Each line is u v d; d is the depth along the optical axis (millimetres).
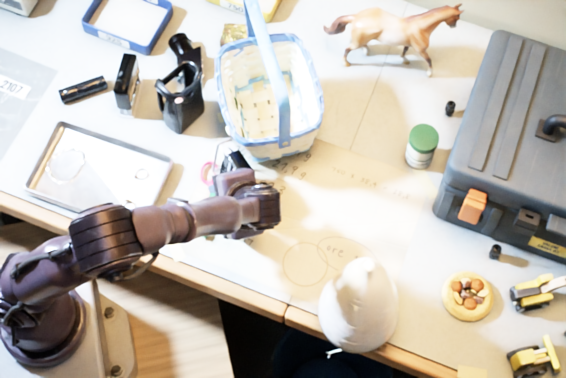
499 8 1615
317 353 2263
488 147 1349
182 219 1059
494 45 1437
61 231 1467
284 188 1493
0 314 1229
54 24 1633
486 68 1417
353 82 1590
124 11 1642
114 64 1597
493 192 1344
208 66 1599
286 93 1301
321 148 1528
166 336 1556
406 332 1387
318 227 1463
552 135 1360
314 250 1444
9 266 1188
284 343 2072
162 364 1534
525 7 1589
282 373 2150
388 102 1573
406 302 1408
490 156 1347
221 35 1609
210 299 1588
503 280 1428
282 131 1370
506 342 1383
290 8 1660
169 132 1537
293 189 1493
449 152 1530
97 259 976
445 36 1638
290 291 1412
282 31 1636
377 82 1591
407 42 1515
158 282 1600
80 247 984
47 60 1598
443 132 1548
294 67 1530
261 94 1567
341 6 1664
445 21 1490
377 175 1507
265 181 1498
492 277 1430
